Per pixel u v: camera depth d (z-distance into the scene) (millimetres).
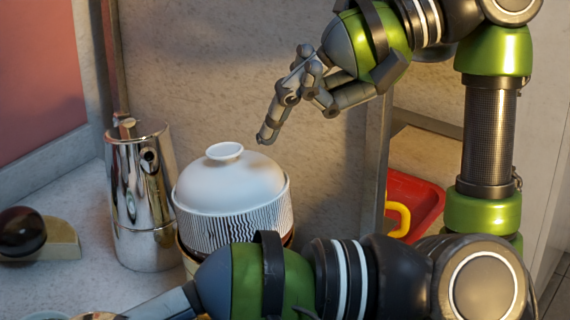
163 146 733
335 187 779
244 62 783
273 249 362
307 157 786
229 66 800
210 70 823
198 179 629
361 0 546
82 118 978
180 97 878
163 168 739
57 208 883
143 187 729
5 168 860
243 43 772
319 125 755
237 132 839
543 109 1445
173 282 766
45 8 856
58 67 908
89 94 985
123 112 788
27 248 736
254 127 817
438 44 632
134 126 748
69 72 930
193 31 813
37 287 733
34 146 906
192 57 833
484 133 584
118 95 938
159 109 917
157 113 923
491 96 577
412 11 542
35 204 887
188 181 631
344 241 390
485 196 588
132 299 733
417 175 1118
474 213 585
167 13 828
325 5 684
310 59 565
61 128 945
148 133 722
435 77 1022
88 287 744
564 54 1365
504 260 388
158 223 755
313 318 347
